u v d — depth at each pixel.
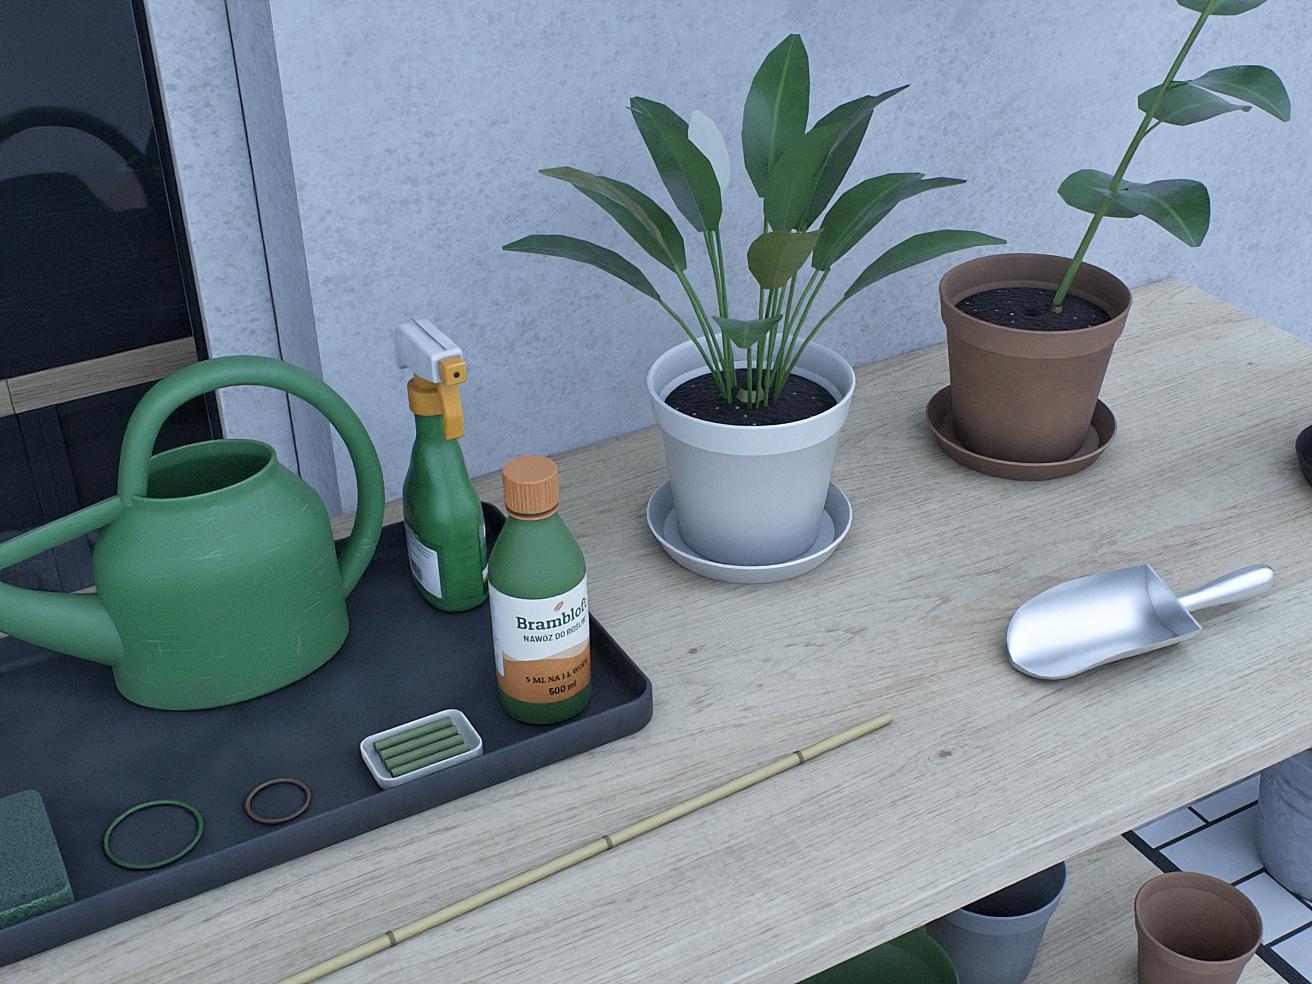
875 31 1.433
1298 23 1.685
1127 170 1.663
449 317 1.359
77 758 1.126
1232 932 1.779
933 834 1.053
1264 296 1.863
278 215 1.312
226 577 1.117
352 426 1.161
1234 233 1.788
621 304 1.437
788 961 0.972
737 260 1.476
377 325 1.330
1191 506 1.377
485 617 1.256
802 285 1.526
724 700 1.171
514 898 1.012
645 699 1.130
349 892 1.019
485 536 1.247
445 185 1.301
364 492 1.198
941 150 1.532
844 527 1.321
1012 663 1.195
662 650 1.223
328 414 1.150
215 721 1.156
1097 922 1.889
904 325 1.613
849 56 1.432
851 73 1.442
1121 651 1.202
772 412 1.267
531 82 1.296
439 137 1.279
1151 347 1.625
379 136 1.255
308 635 1.180
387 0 1.209
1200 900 1.799
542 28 1.279
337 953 0.977
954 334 1.389
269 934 0.991
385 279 1.314
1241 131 1.718
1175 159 1.689
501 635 1.114
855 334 1.587
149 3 1.245
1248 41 1.662
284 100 1.206
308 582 1.164
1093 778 1.095
